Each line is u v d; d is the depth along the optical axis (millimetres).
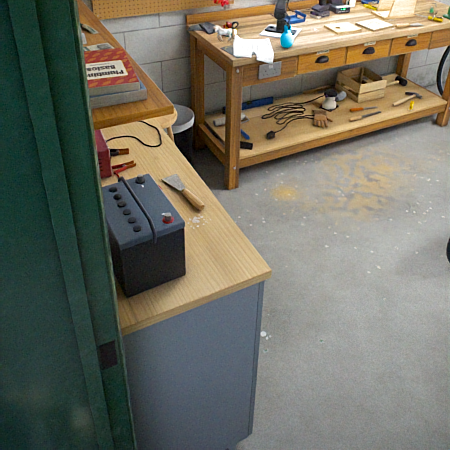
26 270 854
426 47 3443
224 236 1495
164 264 1294
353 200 3121
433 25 3324
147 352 1298
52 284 895
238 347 1489
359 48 3139
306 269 2605
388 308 2405
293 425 1907
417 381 2081
